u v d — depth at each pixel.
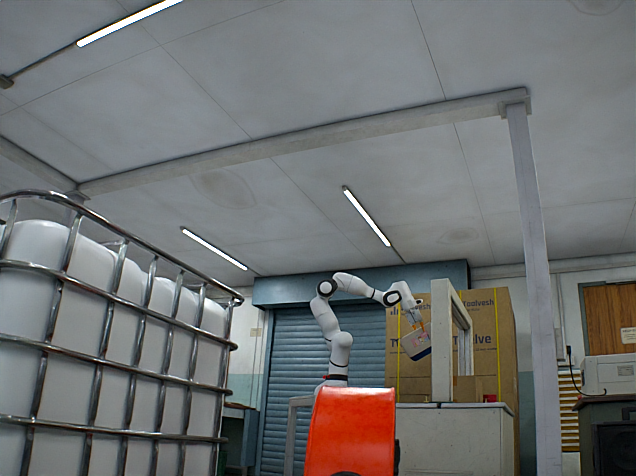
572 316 4.362
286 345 5.507
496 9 1.969
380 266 5.100
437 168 3.240
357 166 3.293
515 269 4.771
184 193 3.823
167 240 4.803
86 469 1.334
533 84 2.386
